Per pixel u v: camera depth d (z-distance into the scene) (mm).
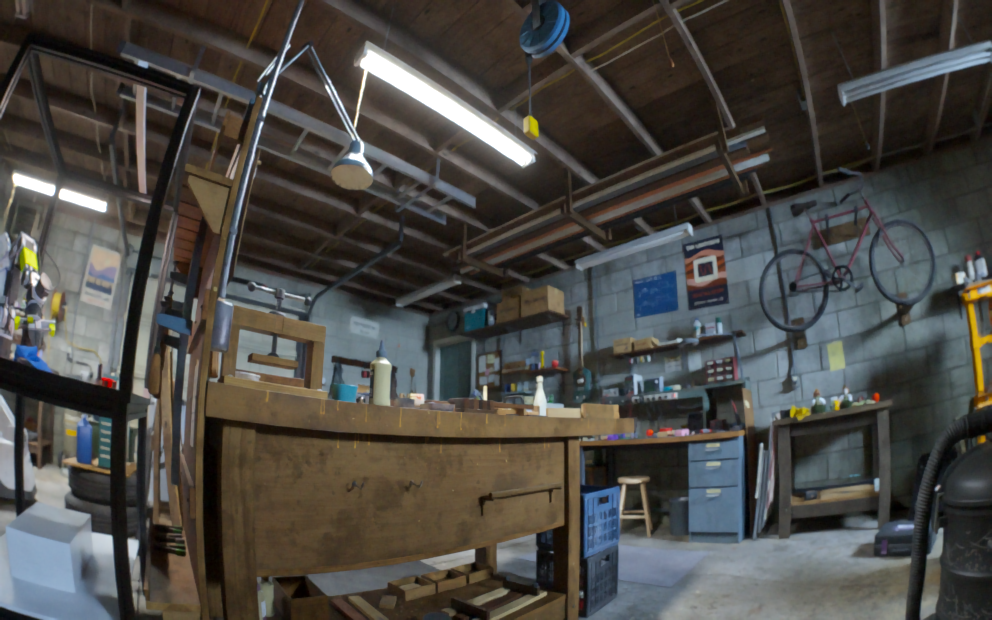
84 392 664
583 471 3589
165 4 1464
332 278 5282
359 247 4353
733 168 2442
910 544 1277
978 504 487
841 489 2277
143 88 919
